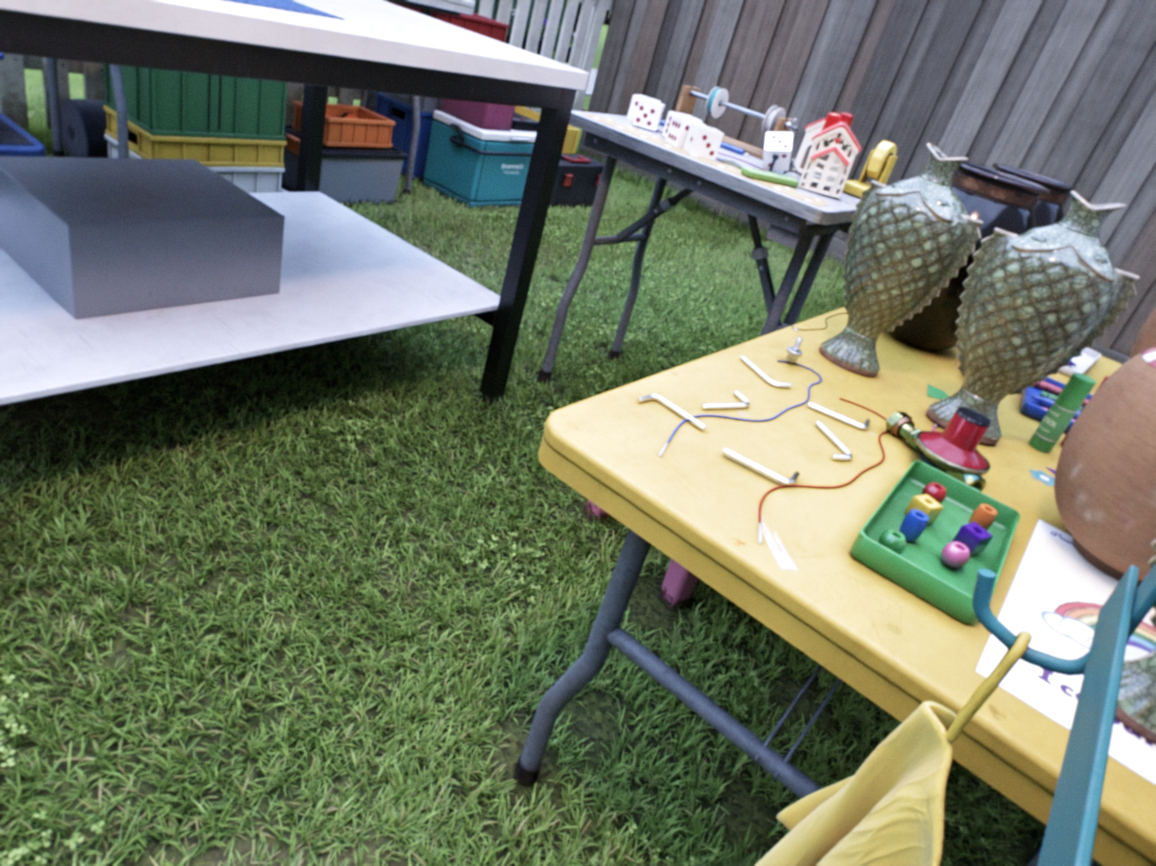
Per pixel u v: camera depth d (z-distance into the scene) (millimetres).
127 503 1142
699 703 704
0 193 1183
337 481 1313
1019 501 758
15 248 1201
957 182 1032
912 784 301
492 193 3014
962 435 730
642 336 2259
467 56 1139
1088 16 2825
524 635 1110
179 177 1326
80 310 1111
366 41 1001
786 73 3568
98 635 924
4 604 940
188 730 842
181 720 861
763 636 1243
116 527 1086
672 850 877
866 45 3335
